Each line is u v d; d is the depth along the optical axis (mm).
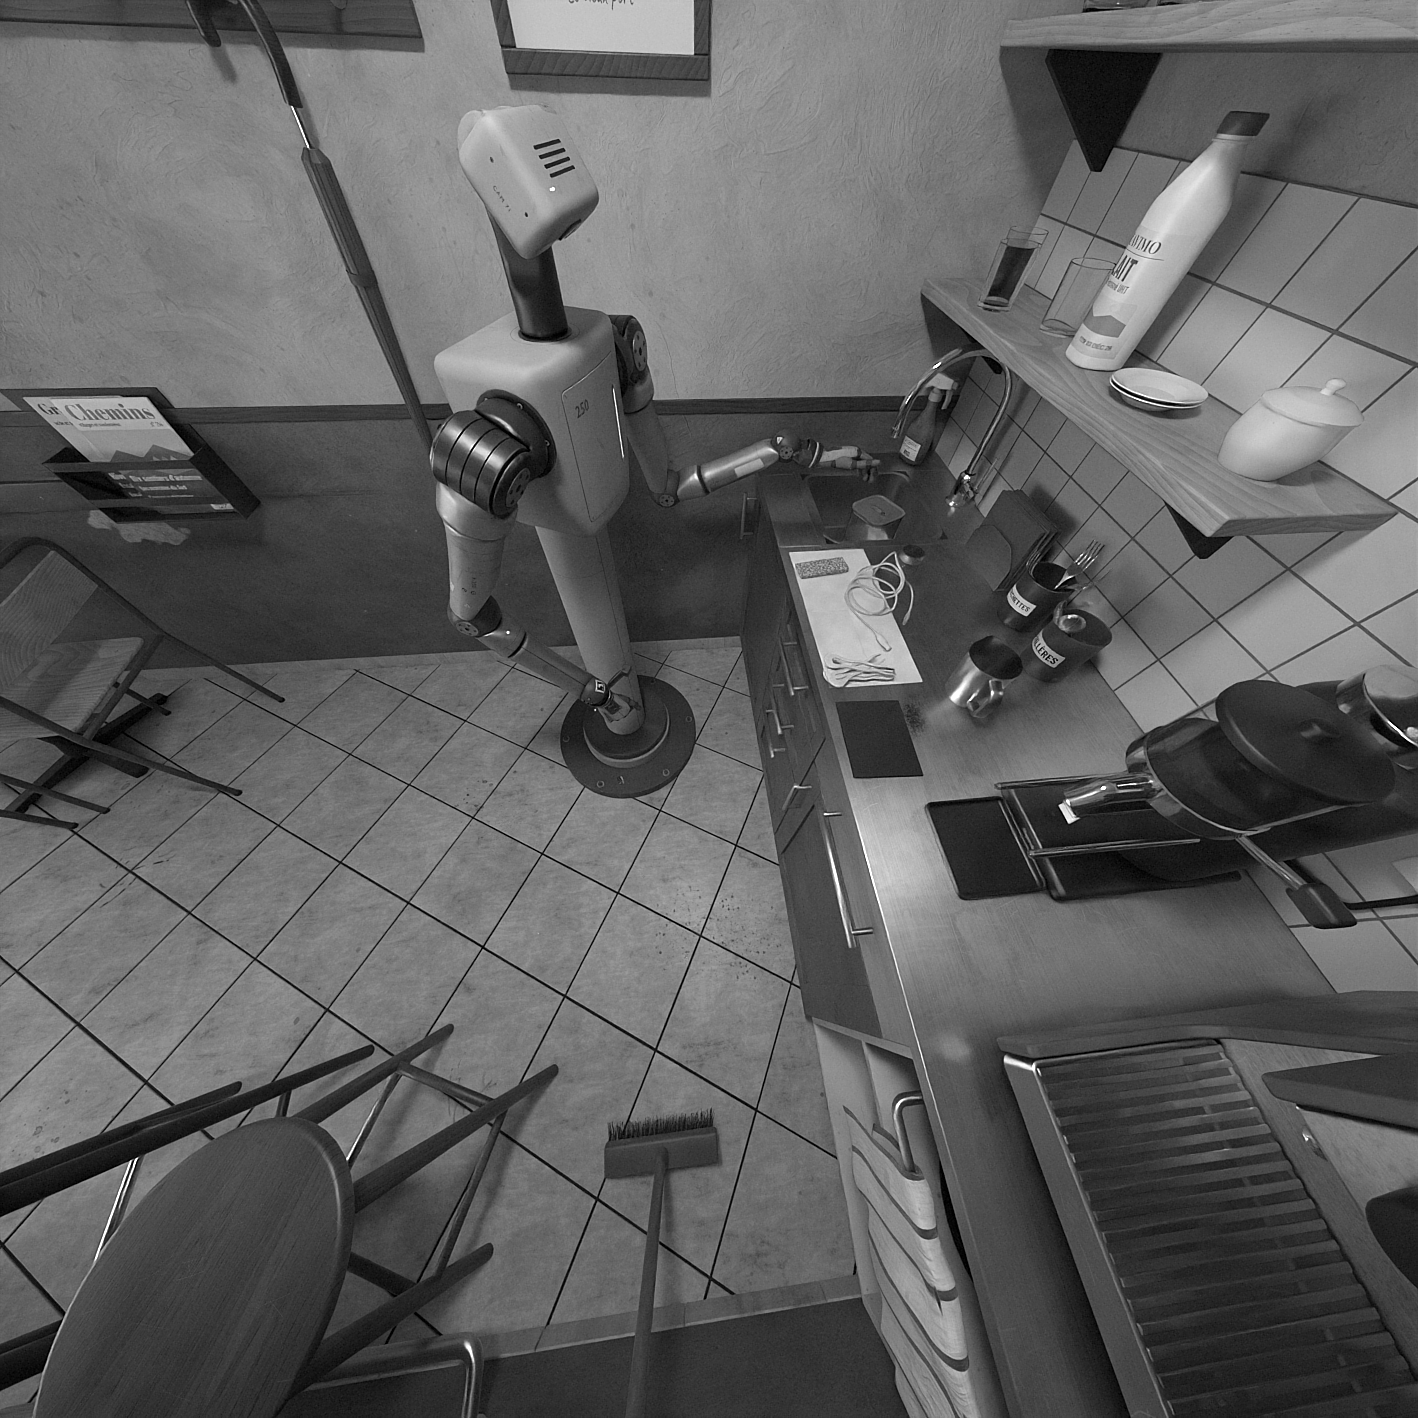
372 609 1647
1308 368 555
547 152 500
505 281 933
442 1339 767
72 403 1024
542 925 1373
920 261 969
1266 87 582
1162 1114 457
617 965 1318
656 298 980
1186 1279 395
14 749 1668
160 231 831
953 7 713
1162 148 704
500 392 605
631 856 1497
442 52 703
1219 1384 364
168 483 1167
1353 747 376
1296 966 581
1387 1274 349
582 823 1557
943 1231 704
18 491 1173
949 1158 473
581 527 804
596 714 1651
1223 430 593
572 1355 861
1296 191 555
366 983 1278
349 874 1445
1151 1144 406
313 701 1819
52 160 753
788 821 1221
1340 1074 267
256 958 1309
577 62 709
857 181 861
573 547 914
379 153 780
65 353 963
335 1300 529
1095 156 775
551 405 630
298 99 694
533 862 1479
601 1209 1039
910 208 899
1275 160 578
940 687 828
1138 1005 553
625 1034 1226
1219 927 606
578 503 763
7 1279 962
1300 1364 370
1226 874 617
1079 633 817
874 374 1148
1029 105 803
